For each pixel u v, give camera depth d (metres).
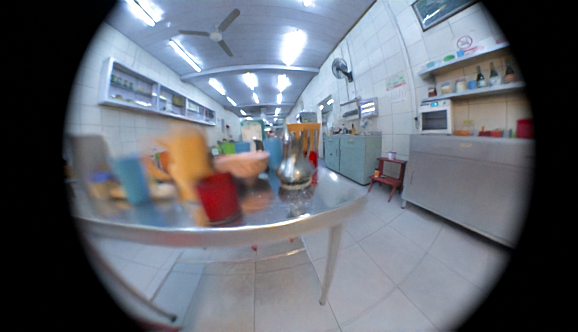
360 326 0.158
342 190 0.179
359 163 1.556
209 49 1.592
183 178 0.122
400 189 1.129
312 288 0.380
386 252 0.499
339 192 0.173
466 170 0.338
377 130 1.573
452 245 0.295
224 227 0.099
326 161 2.652
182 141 0.116
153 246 0.392
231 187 0.120
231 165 0.186
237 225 0.105
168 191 0.140
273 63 2.710
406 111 1.043
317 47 2.129
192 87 2.690
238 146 0.345
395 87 1.105
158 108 1.368
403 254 0.434
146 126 1.221
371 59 1.326
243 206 0.145
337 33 1.631
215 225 0.099
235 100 5.159
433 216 0.611
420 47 0.611
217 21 1.020
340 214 0.138
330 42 1.933
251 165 0.206
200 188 0.091
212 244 0.091
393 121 1.263
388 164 1.424
